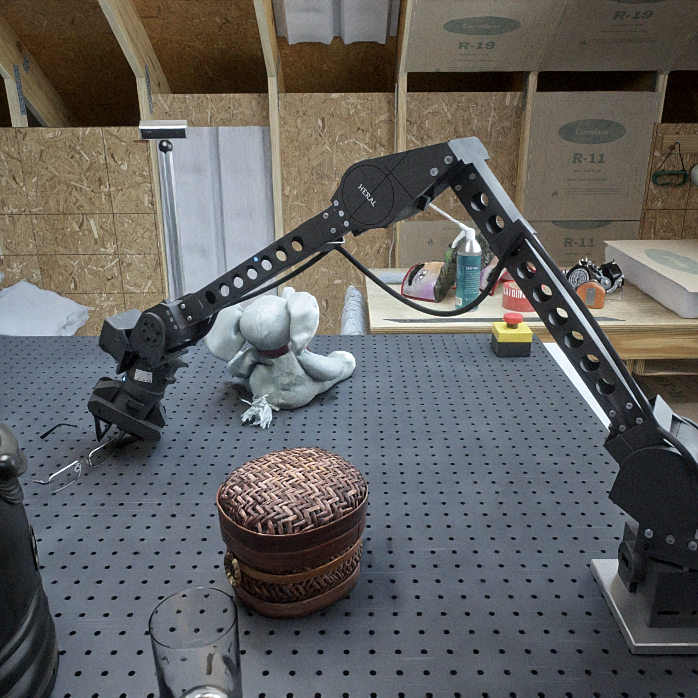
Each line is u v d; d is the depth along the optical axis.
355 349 1.427
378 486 0.927
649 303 1.915
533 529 0.833
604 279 1.960
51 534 0.830
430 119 3.287
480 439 1.052
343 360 1.262
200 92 3.633
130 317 0.992
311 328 1.066
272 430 1.084
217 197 3.379
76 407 1.168
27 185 3.280
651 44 2.953
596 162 3.289
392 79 3.541
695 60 3.058
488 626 0.682
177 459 0.999
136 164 3.251
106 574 0.760
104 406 0.954
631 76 3.462
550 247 3.439
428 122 3.292
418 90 3.637
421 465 0.979
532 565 0.770
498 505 0.883
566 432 1.072
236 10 3.033
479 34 2.875
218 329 1.124
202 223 3.375
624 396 0.642
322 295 3.597
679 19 2.794
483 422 1.106
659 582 0.641
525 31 2.862
